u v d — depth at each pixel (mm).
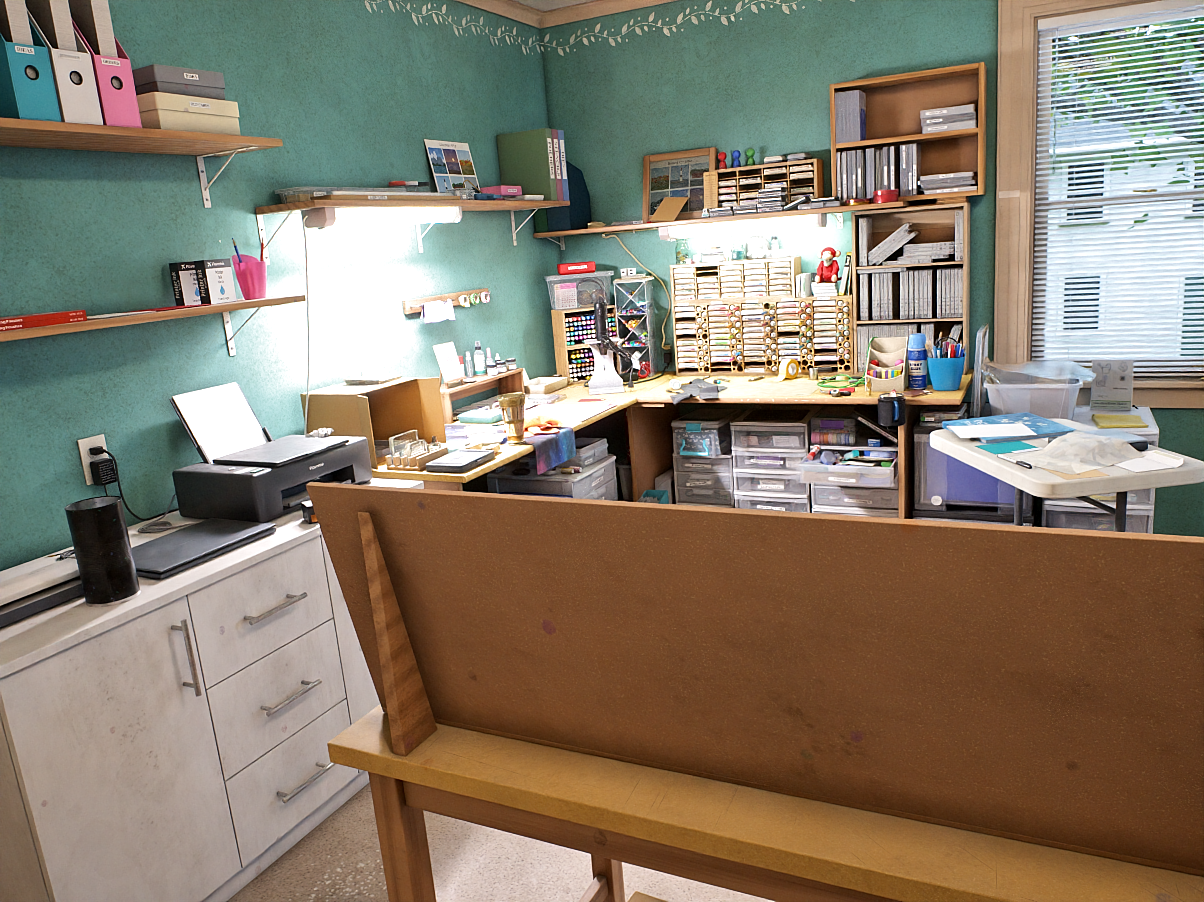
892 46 3477
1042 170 3436
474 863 2084
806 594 820
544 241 4195
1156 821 771
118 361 2300
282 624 2105
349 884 2045
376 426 3092
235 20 2589
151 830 1806
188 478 2298
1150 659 710
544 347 4226
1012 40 3283
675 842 915
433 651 1082
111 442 2290
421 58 3350
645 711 975
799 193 3668
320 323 2934
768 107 3738
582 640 967
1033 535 706
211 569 1933
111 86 2001
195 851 1902
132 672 1759
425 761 1060
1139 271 3309
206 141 2234
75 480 2207
